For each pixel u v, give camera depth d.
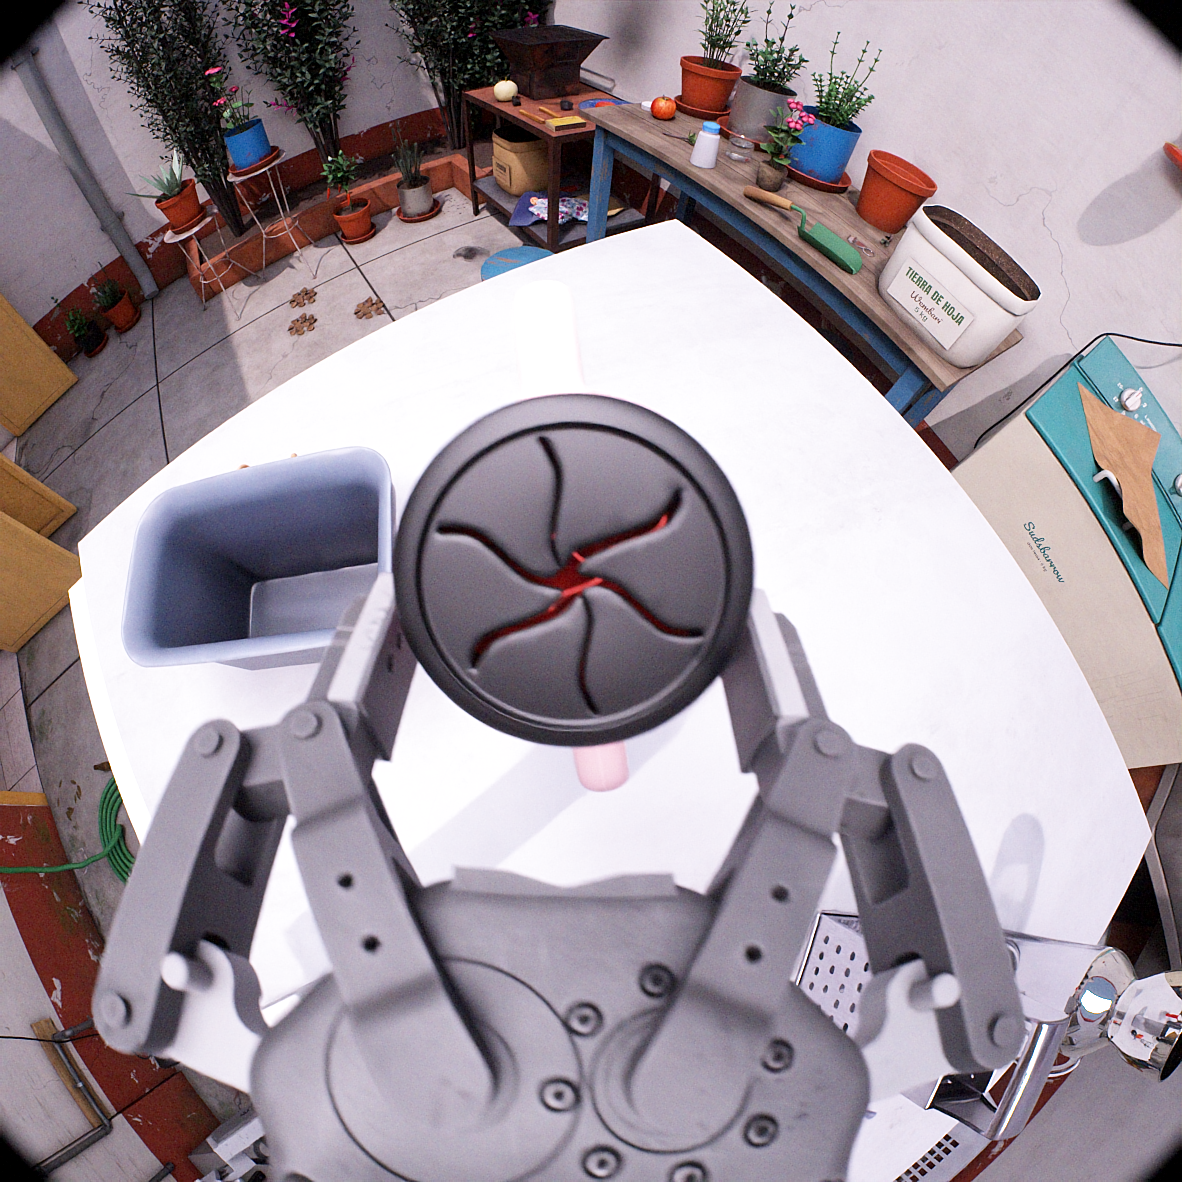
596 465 0.086
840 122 0.757
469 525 0.089
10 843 0.722
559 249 1.568
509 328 0.515
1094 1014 0.174
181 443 1.402
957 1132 0.733
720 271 0.579
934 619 0.447
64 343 1.436
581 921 0.058
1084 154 0.424
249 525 0.323
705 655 0.095
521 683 0.097
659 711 0.097
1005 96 0.470
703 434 0.487
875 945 0.069
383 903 0.052
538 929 0.056
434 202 1.859
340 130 1.595
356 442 0.457
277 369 1.517
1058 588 0.692
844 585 0.449
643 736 0.395
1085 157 0.427
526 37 1.099
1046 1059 0.118
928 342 0.732
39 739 1.029
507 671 0.096
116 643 0.372
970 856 0.062
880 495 0.486
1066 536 0.635
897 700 0.419
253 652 0.253
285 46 0.961
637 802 0.378
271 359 1.532
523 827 0.366
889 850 0.082
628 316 0.534
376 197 1.756
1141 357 0.583
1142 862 0.961
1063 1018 0.127
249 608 0.394
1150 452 0.602
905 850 0.068
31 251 0.947
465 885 0.061
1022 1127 0.104
